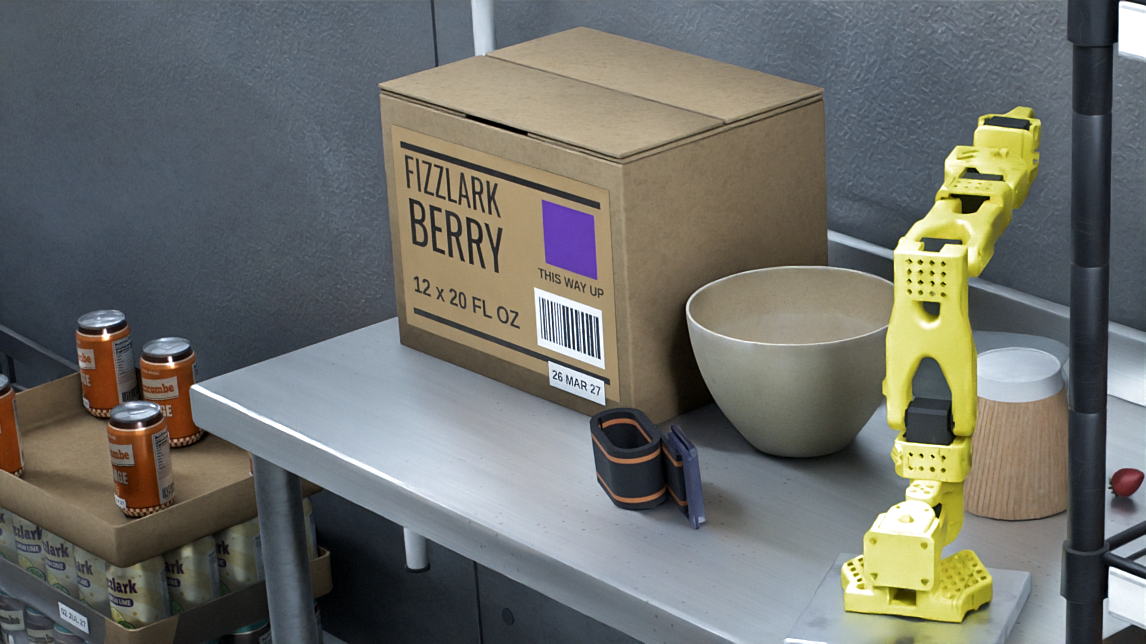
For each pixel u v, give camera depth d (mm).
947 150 2618
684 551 2257
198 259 3611
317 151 3345
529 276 2491
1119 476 2324
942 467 2142
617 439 2382
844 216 2743
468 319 2570
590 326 2456
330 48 3262
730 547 2262
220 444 3458
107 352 3488
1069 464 1917
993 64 2545
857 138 2697
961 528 2288
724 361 2347
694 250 2454
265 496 2610
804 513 2317
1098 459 1908
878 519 2102
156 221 3657
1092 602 1946
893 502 2333
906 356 2116
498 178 2477
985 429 2286
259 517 2628
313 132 3338
